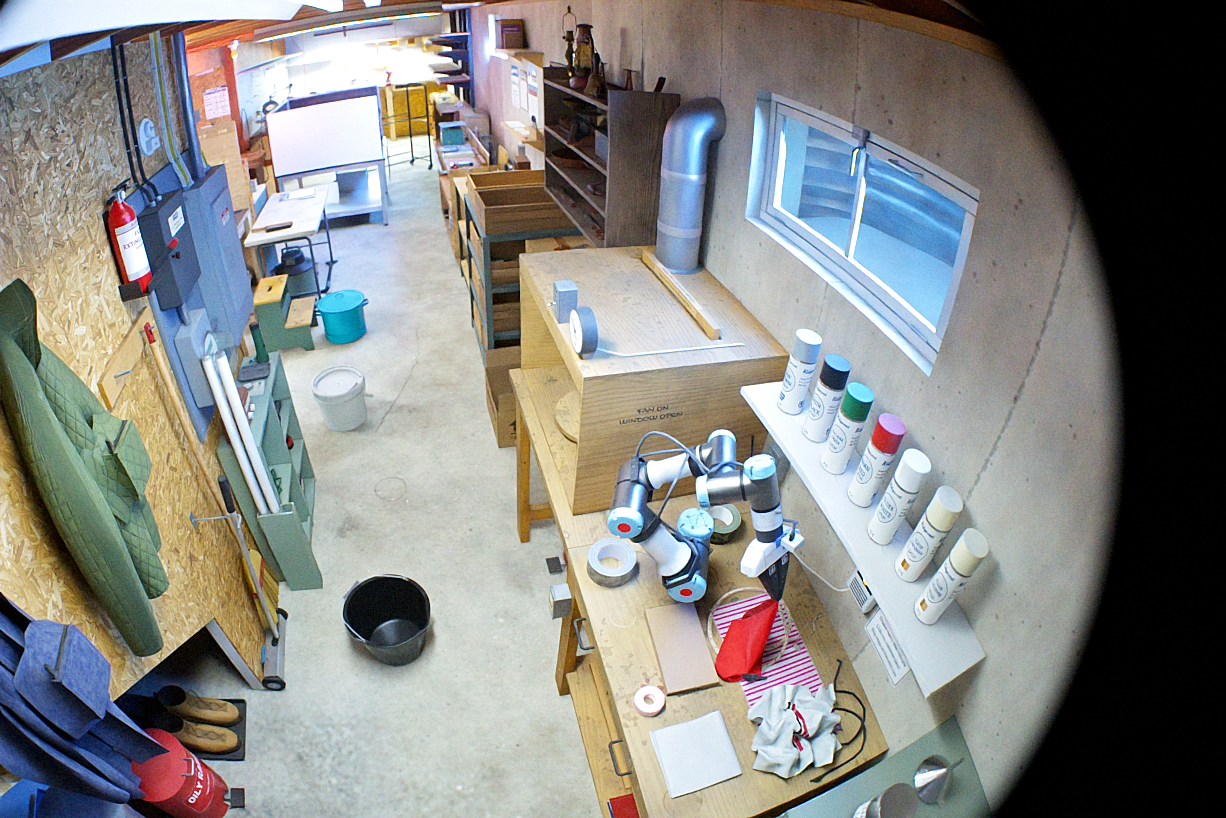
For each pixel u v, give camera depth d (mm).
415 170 7616
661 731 1136
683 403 1460
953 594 737
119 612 995
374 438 3320
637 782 1061
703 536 1320
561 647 1954
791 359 1220
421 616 2290
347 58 8477
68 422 961
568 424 1883
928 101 694
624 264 1831
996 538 722
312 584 2514
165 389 1673
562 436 1901
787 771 974
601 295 1668
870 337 1077
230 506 1696
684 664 1251
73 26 252
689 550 1254
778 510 1038
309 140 5176
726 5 1237
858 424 1029
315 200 4506
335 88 8812
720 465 1099
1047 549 581
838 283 1196
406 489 3006
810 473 1132
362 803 1771
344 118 5100
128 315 1430
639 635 1347
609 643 1337
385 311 4448
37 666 656
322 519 2864
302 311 4050
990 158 592
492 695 2124
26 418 784
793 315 1376
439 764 1901
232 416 1945
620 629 1365
